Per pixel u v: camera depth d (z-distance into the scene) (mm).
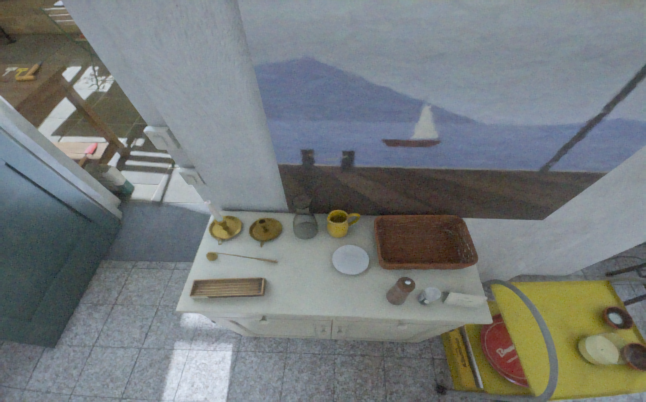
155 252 1964
